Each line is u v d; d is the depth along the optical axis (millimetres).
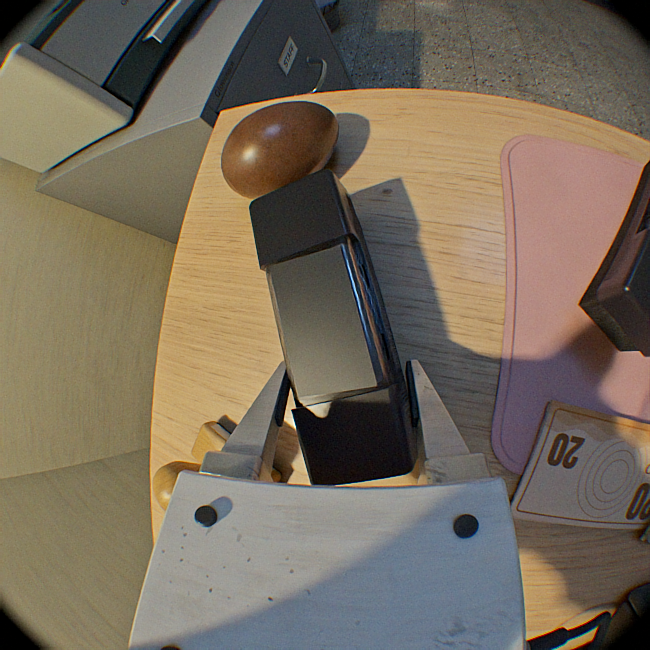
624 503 108
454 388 162
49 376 642
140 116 339
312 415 127
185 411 220
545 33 732
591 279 137
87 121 302
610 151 130
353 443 121
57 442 659
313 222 134
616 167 128
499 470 148
